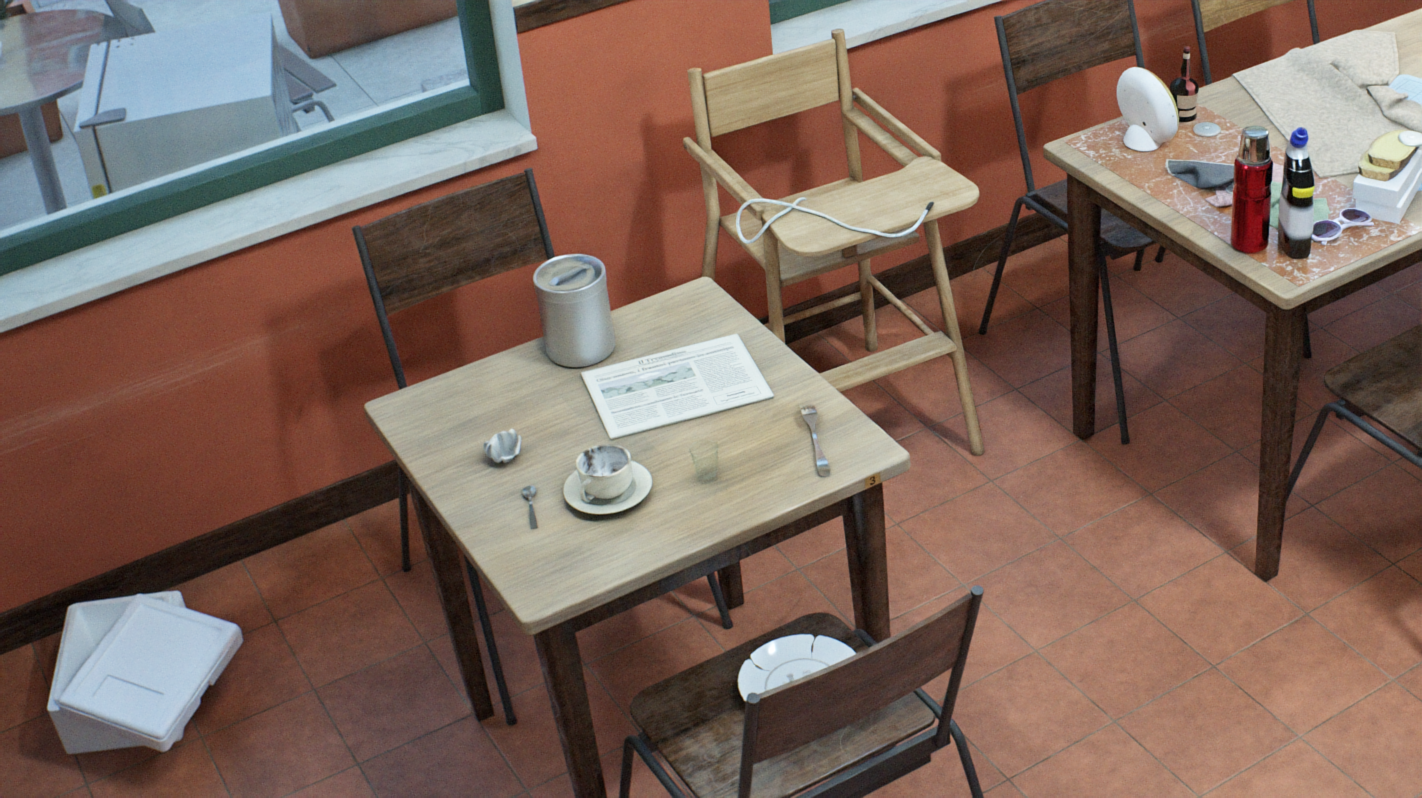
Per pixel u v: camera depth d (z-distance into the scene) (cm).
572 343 336.2
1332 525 417.0
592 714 368.7
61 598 381.6
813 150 459.0
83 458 373.6
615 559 295.1
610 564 294.1
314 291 392.7
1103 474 433.3
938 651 279.1
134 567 390.1
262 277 383.7
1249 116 418.4
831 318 483.6
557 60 406.3
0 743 355.1
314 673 376.6
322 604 394.7
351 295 398.6
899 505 424.5
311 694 371.4
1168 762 358.0
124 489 382.4
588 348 337.6
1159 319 486.5
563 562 294.4
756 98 416.1
